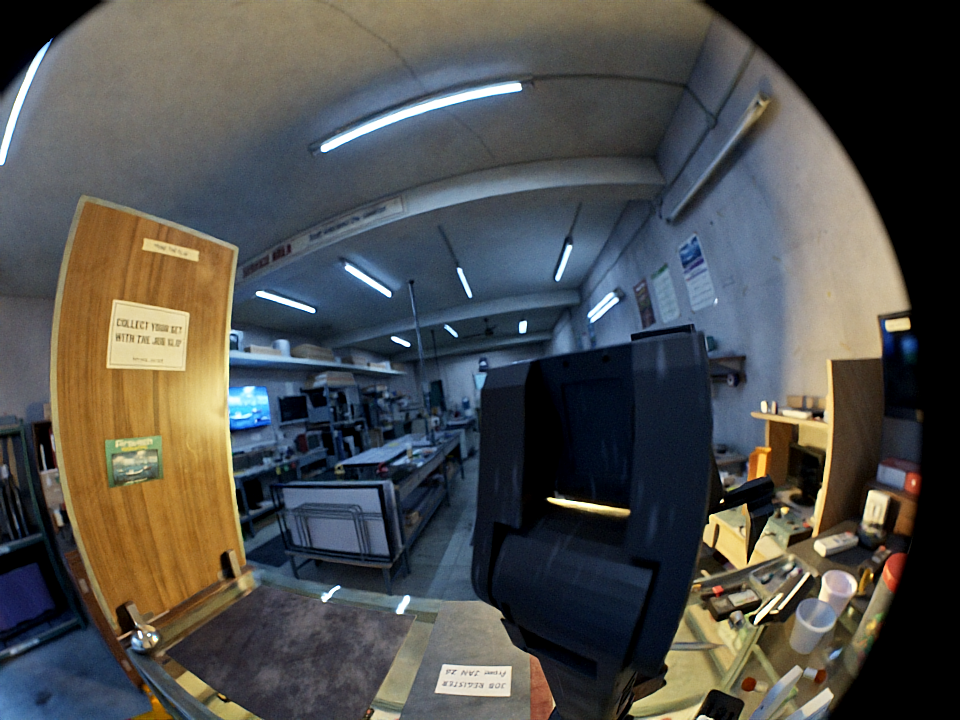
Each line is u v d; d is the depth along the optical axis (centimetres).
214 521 72.4
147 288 48.1
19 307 105.7
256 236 194.3
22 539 87.6
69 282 30.3
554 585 8.3
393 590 202.8
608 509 9.5
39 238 75.6
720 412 119.7
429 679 35.7
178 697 29.2
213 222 158.7
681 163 82.6
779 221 38.0
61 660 72.2
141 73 31.5
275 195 152.2
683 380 5.5
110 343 42.2
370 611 58.1
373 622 54.1
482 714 27.3
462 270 323.8
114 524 44.1
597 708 9.6
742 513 63.0
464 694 31.5
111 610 38.9
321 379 499.6
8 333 99.3
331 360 520.4
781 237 40.9
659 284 167.0
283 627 52.7
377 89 83.4
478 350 1032.0
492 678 33.6
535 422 12.6
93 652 94.5
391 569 234.5
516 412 10.5
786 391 61.8
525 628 9.7
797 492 52.0
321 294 350.5
